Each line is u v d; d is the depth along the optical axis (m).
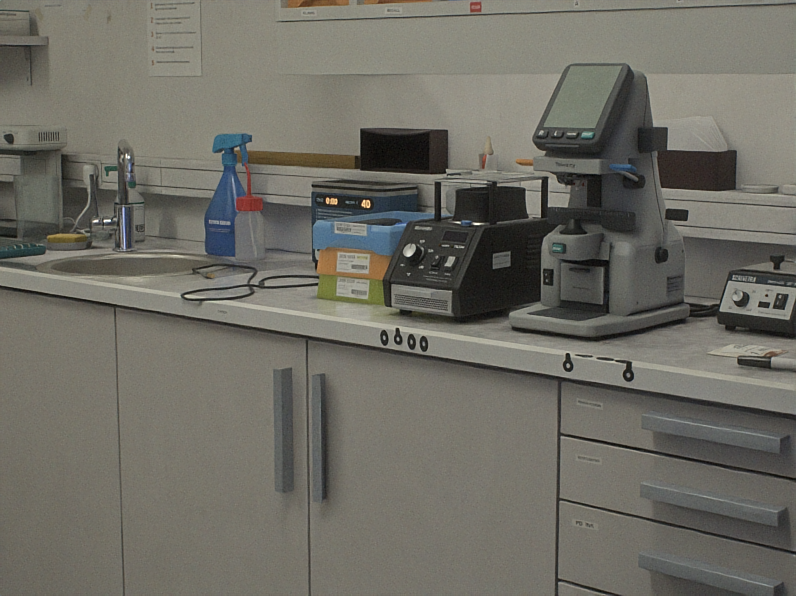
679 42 2.217
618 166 2.114
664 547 1.970
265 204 3.238
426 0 2.544
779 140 2.423
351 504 2.355
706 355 2.016
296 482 2.435
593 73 2.187
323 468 2.380
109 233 3.501
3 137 3.469
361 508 2.341
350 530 2.363
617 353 2.031
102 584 2.831
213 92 3.326
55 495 2.902
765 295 2.167
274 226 3.227
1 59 3.858
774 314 2.148
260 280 2.711
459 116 2.863
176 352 2.603
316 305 2.456
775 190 2.398
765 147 2.441
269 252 3.185
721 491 1.902
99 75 3.593
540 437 2.087
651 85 2.571
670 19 2.223
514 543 2.141
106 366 2.743
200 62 3.340
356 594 2.371
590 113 2.145
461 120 2.861
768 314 2.154
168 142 3.450
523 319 2.190
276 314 2.391
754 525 1.876
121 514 2.769
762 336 2.160
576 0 2.325
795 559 1.843
